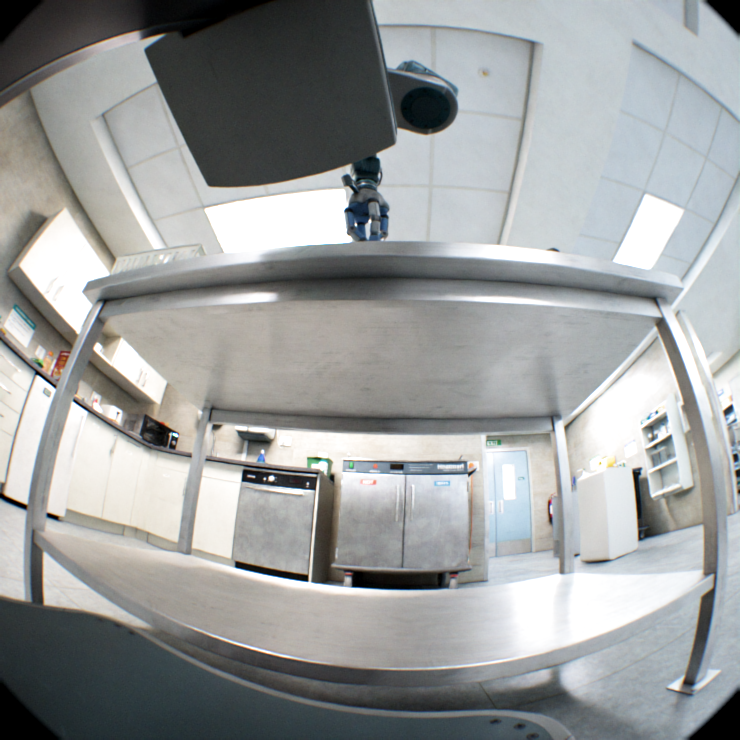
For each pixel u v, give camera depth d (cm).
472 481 270.3
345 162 39.0
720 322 245.9
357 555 184.0
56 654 5.8
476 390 86.8
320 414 107.5
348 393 92.1
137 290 56.1
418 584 225.9
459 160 184.2
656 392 295.6
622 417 370.6
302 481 223.0
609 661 35.2
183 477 226.9
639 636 40.1
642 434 295.5
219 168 38.6
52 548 28.5
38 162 108.2
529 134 147.7
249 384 91.3
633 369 349.6
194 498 94.9
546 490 532.3
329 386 89.0
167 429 278.8
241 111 31.0
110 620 17.0
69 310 165.3
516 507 524.6
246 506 214.0
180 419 318.4
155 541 201.8
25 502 92.1
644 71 81.2
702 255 186.6
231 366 82.5
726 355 304.0
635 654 31.9
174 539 198.7
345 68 26.8
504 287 50.8
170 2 7.5
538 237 214.5
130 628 17.8
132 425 253.7
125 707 5.5
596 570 163.9
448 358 73.6
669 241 195.4
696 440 34.5
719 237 154.3
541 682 38.1
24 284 123.6
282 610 45.6
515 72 120.5
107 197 178.3
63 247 148.3
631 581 40.1
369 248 50.2
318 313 62.2
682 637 25.5
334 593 69.6
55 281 144.0
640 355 333.2
